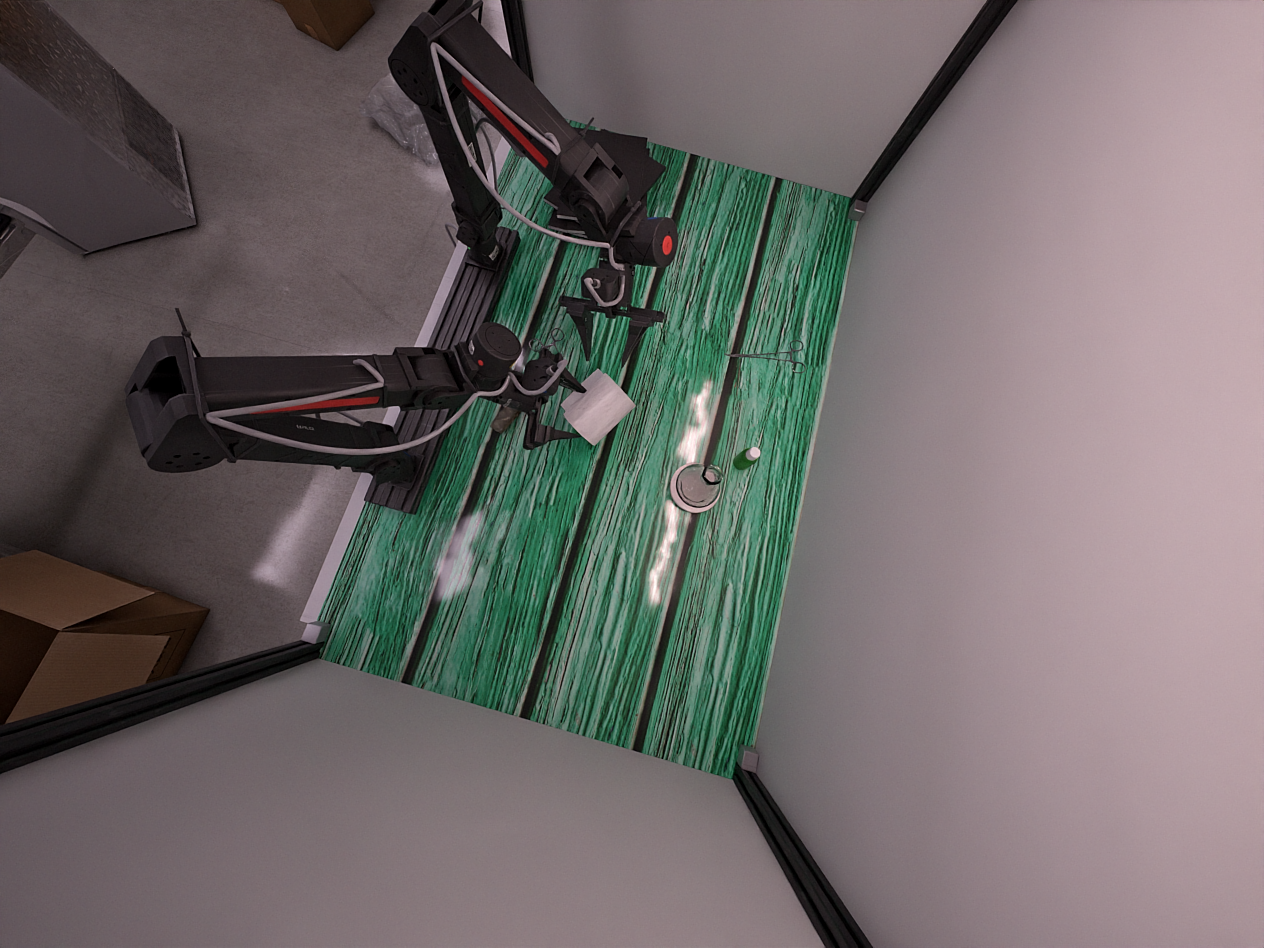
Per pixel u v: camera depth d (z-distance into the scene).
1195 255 0.307
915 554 0.501
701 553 0.821
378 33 1.914
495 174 0.739
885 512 0.580
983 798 0.346
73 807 0.349
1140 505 0.298
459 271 0.880
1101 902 0.260
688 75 0.845
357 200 1.746
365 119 1.823
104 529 1.457
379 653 0.761
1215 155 0.313
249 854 0.352
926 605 0.463
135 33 1.856
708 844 0.543
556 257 0.930
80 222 1.533
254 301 1.641
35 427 1.513
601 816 0.537
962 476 0.464
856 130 0.856
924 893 0.373
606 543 0.816
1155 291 0.327
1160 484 0.290
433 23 0.446
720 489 0.847
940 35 0.690
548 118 0.513
